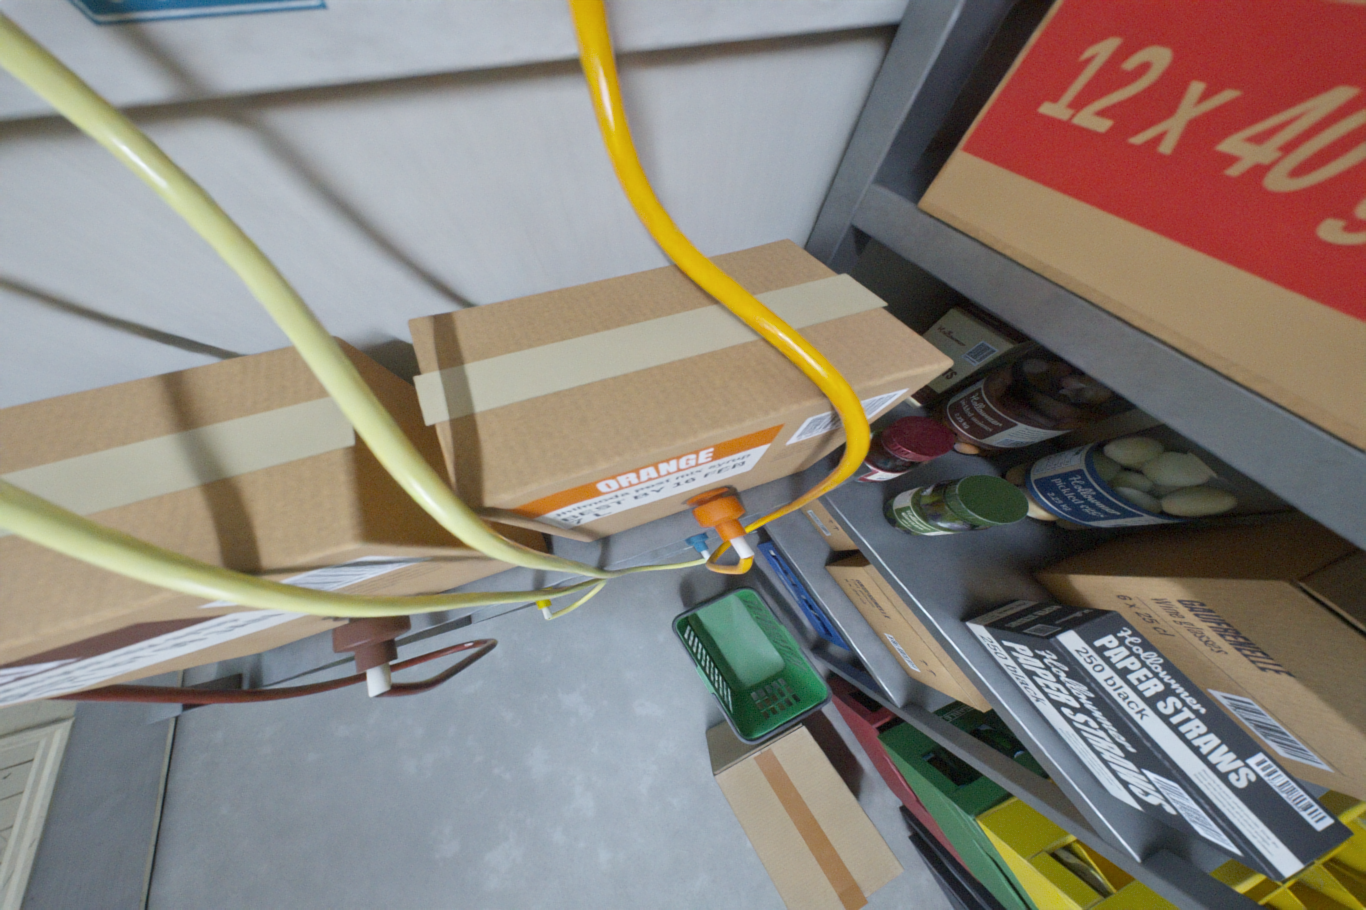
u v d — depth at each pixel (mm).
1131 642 302
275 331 220
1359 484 124
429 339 205
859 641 683
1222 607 285
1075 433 492
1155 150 125
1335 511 131
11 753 737
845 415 179
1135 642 302
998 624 361
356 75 130
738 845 842
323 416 177
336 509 152
